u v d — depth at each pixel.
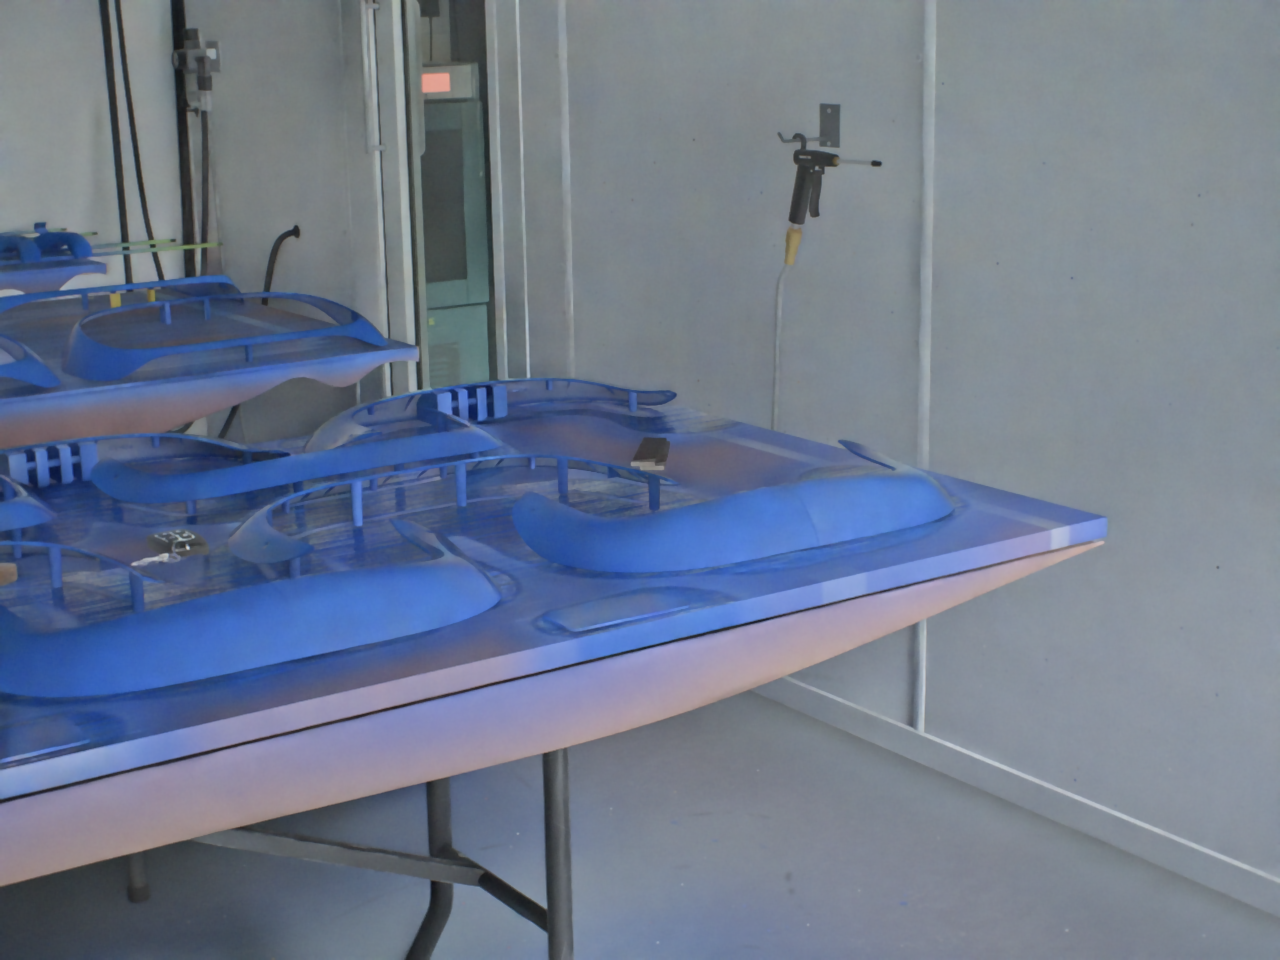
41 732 1.342
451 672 1.465
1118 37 2.751
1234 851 2.794
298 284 4.992
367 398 4.773
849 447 1.988
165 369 2.674
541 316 4.079
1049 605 3.018
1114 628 2.917
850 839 3.009
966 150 3.021
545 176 3.990
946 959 2.631
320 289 4.894
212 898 2.849
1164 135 2.711
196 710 1.384
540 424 2.289
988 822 3.061
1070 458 2.939
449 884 2.116
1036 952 2.646
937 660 3.244
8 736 1.335
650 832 3.047
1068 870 2.890
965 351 3.086
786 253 3.287
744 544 1.727
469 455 2.097
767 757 3.337
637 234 3.759
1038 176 2.910
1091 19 2.786
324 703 1.409
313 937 2.725
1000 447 3.055
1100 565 2.922
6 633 1.468
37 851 1.311
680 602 1.603
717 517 1.733
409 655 1.492
